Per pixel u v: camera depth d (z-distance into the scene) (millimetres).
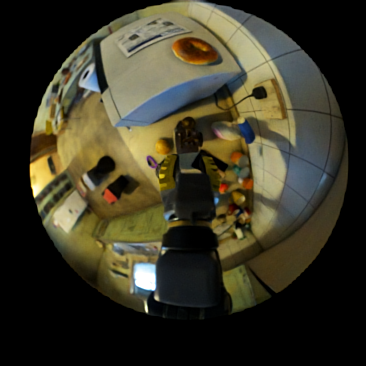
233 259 645
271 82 112
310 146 92
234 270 385
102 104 900
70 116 679
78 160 1110
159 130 419
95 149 1147
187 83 151
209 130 448
